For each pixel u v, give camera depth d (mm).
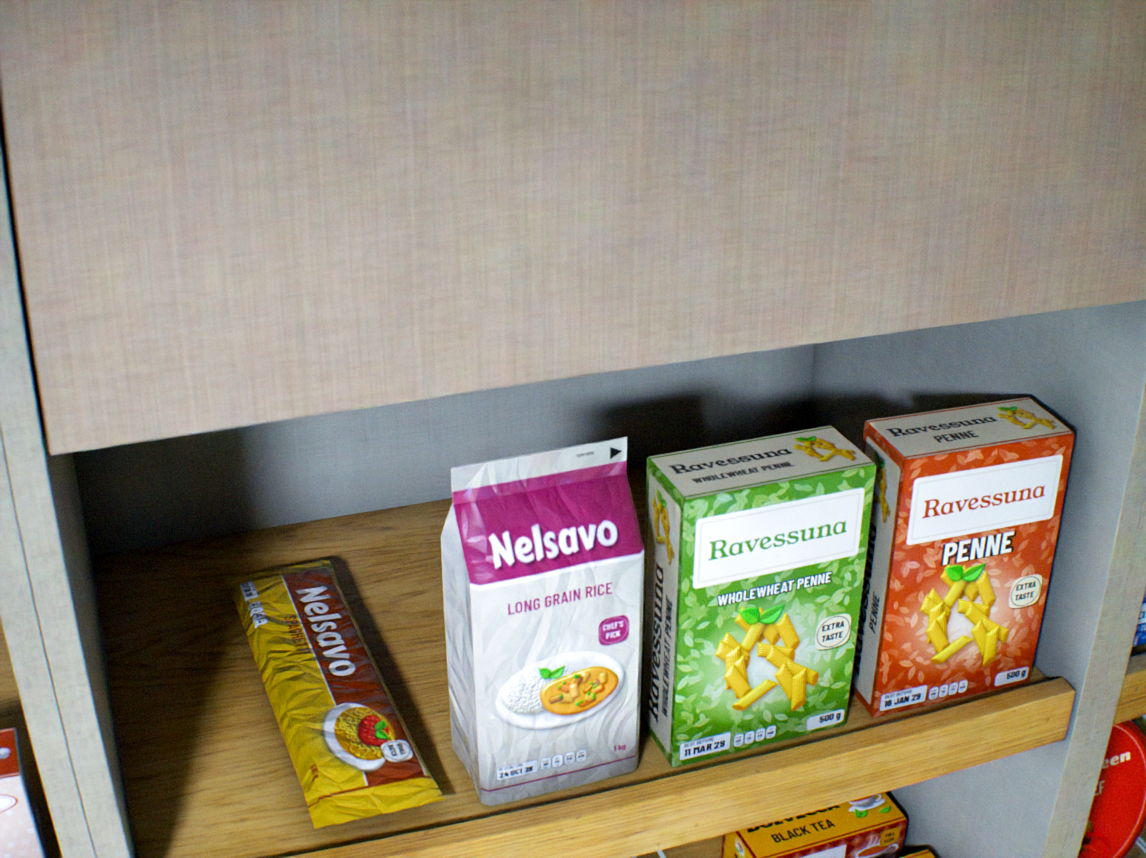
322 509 1180
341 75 625
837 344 1228
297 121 628
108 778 736
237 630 1044
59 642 693
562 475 837
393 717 917
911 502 890
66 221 611
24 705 701
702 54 677
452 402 1177
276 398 682
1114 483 901
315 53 617
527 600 827
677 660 882
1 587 670
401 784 875
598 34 656
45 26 571
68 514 816
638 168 692
